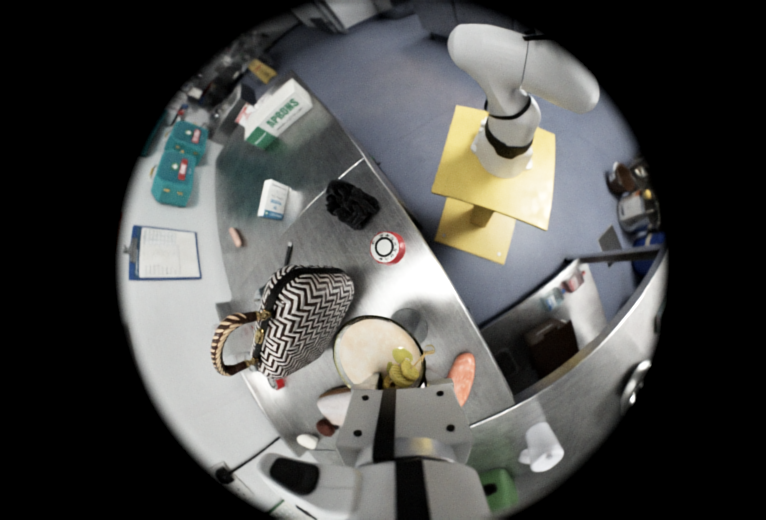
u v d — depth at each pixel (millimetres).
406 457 75
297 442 439
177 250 442
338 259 401
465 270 1178
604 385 210
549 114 926
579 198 905
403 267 359
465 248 1168
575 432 217
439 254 1230
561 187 954
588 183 865
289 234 450
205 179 687
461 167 495
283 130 520
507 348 850
